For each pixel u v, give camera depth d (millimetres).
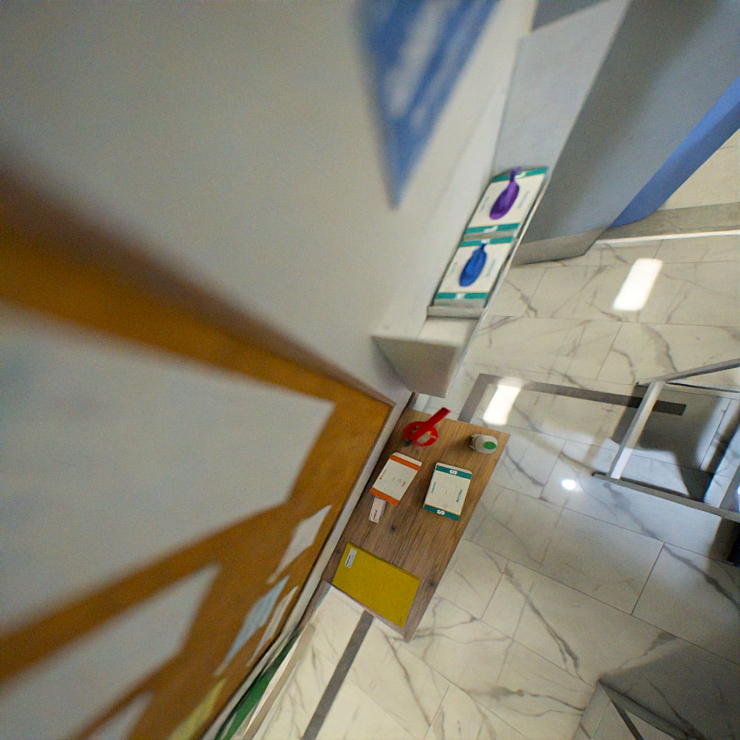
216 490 187
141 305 100
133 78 79
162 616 194
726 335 1212
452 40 210
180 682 271
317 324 222
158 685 234
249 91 107
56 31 65
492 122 397
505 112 424
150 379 114
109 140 80
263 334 154
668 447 1208
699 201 1376
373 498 867
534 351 1555
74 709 158
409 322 473
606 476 1199
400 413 886
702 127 1020
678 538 1128
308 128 137
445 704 1343
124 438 115
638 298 1393
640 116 878
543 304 1595
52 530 106
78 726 167
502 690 1260
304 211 158
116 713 197
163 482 144
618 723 994
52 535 107
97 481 113
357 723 1499
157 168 92
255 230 135
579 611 1208
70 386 91
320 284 202
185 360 125
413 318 485
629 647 1115
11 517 93
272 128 121
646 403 1183
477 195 511
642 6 661
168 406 127
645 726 985
